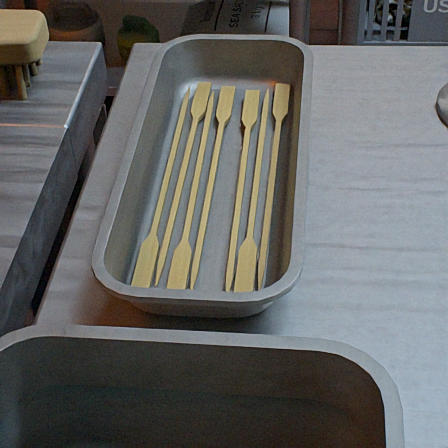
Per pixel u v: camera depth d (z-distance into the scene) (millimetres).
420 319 394
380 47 575
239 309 385
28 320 608
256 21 1984
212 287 415
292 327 394
